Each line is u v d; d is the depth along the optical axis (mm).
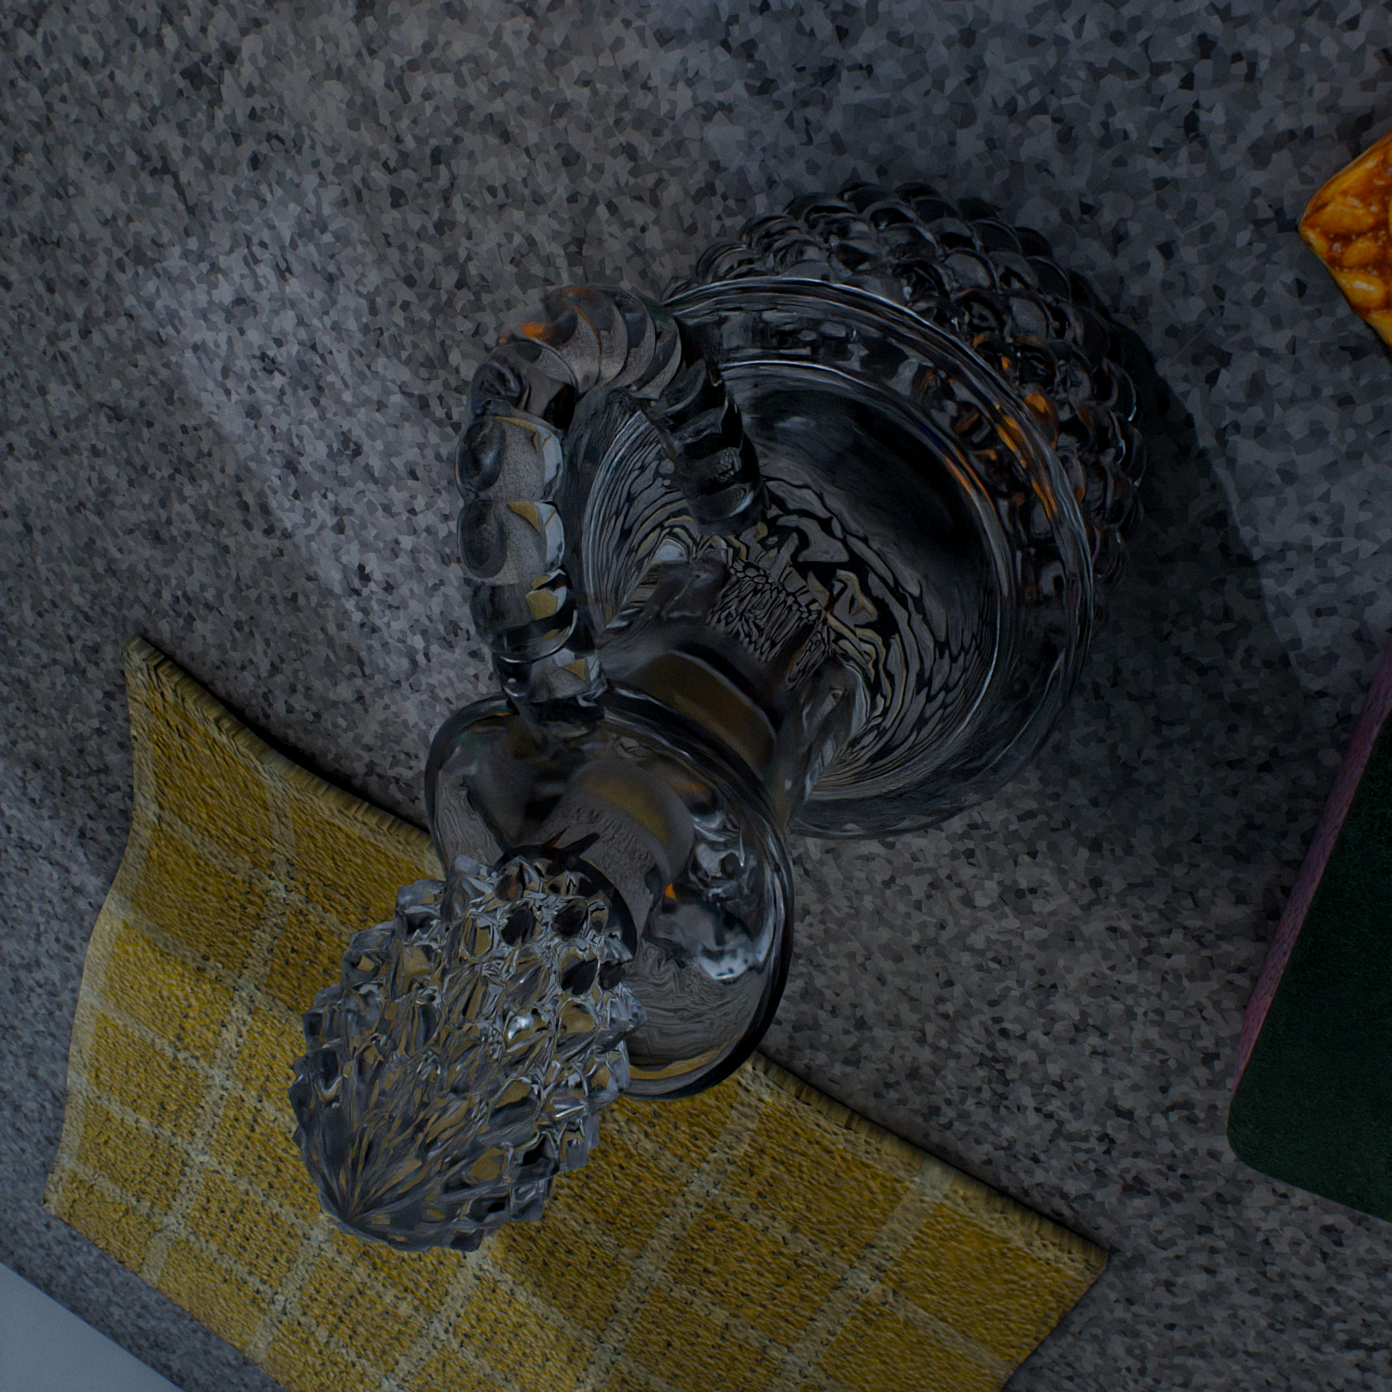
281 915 392
